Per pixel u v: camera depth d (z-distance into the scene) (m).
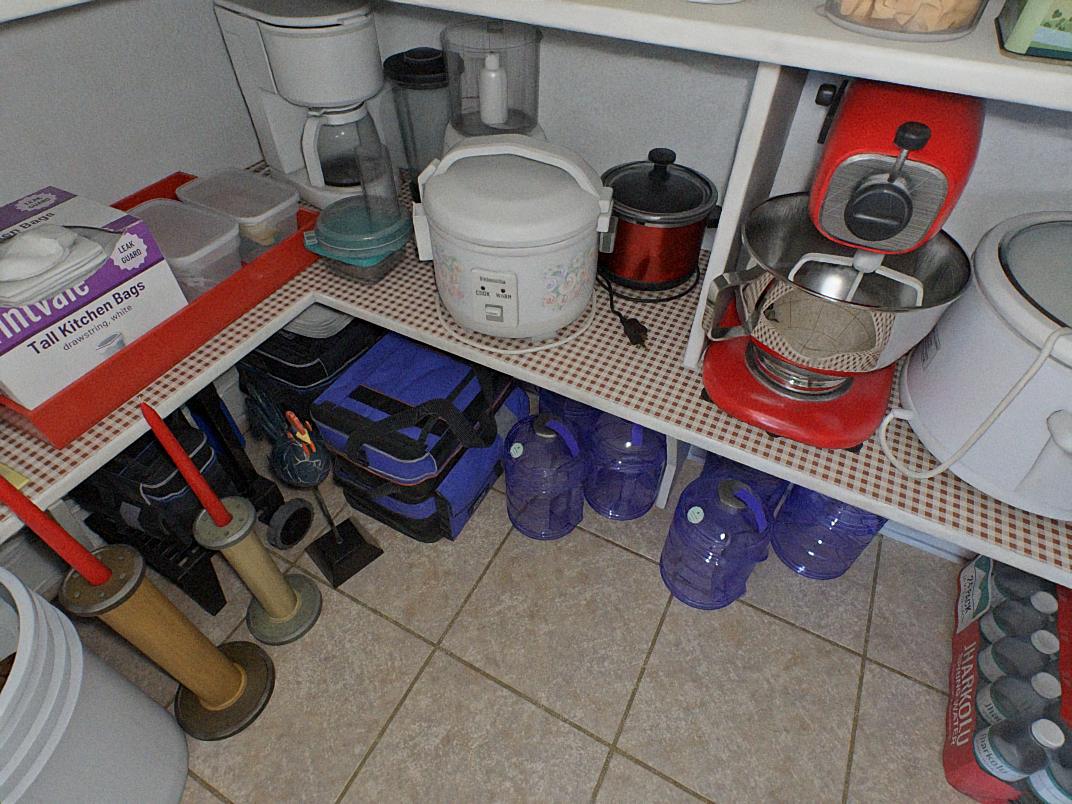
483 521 1.194
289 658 1.005
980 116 0.487
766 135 0.591
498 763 0.901
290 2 0.872
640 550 1.152
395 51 1.014
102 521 1.014
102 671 0.737
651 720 0.944
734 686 0.981
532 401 1.425
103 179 0.947
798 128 0.800
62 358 0.661
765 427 0.687
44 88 0.838
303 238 0.903
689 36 0.444
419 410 0.997
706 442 0.701
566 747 0.917
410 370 1.095
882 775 0.895
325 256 0.954
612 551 1.150
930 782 0.889
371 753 0.909
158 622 0.742
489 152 0.712
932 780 0.891
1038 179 0.714
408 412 1.008
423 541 1.147
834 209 0.505
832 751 0.917
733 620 1.058
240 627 1.041
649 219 0.783
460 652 1.015
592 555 1.144
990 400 0.586
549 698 0.965
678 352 0.802
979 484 0.626
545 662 1.005
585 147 0.964
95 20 0.864
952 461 0.598
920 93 0.492
